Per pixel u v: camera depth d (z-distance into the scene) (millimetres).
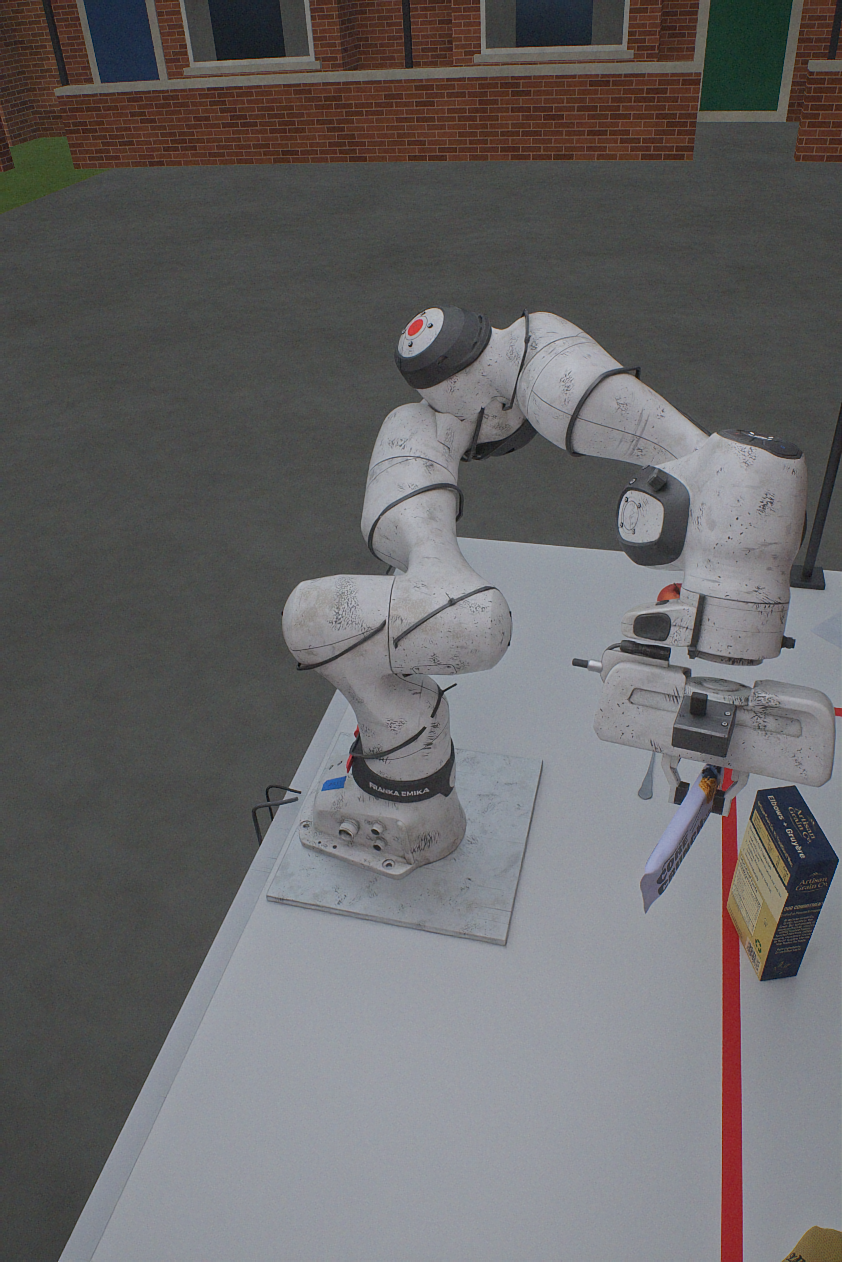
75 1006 2001
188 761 2603
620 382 930
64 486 4028
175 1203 865
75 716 2785
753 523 703
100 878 2284
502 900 1115
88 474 4109
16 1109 1820
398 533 1024
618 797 1251
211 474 4036
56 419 4638
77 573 3441
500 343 1028
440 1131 909
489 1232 832
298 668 1031
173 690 2859
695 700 698
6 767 2621
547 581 1677
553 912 1110
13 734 2734
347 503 3756
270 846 1220
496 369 1031
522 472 3890
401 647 969
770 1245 808
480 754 1317
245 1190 872
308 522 3649
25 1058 1908
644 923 1090
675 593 1535
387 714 1035
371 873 1159
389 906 1117
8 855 2358
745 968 1034
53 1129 1785
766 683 765
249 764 2581
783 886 929
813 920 956
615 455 969
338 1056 978
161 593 3300
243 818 2420
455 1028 997
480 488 3796
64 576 3430
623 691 794
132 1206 865
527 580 1683
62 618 3209
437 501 1043
